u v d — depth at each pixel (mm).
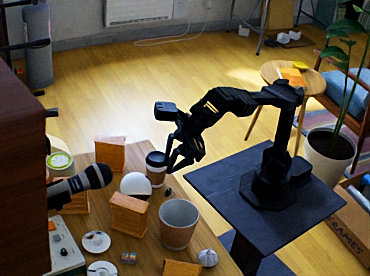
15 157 410
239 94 994
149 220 1180
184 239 1071
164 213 1105
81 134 2636
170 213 1122
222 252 1113
